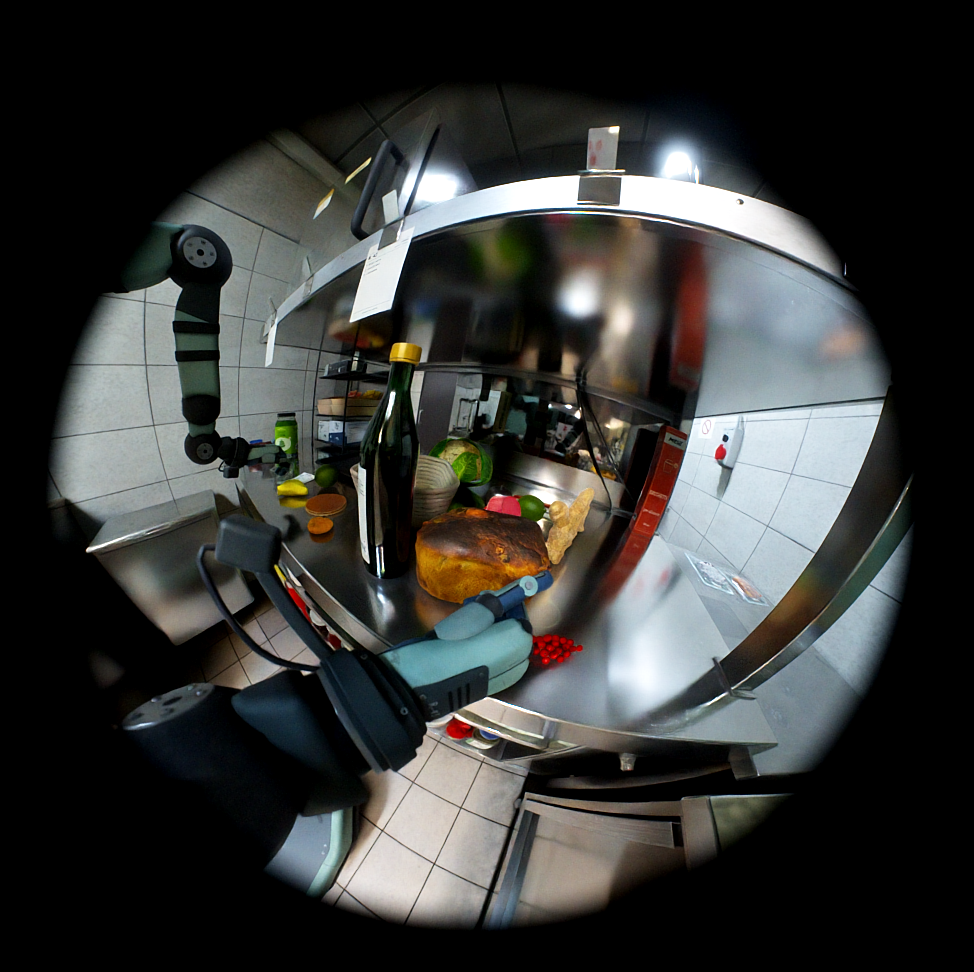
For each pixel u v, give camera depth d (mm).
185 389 109
